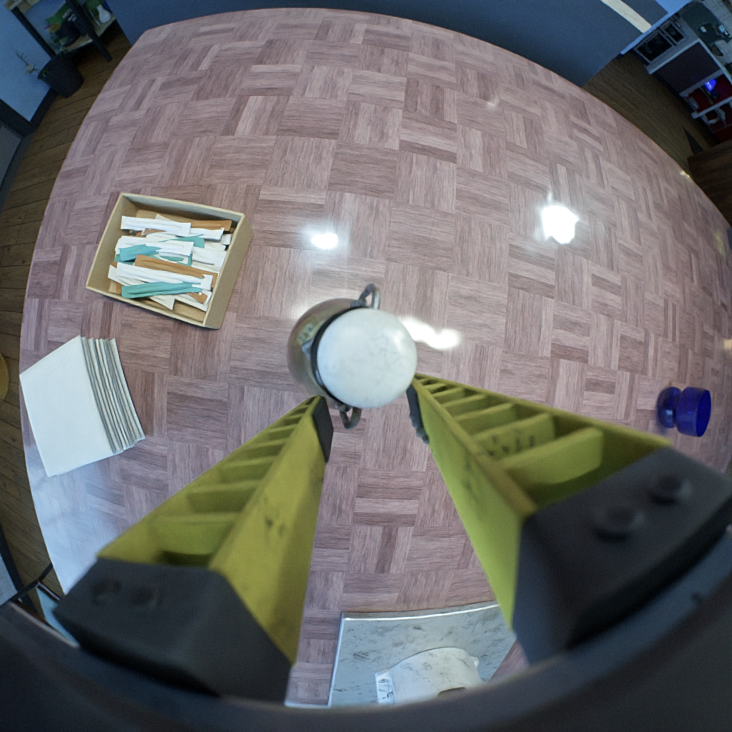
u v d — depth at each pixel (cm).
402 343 7.7
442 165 34.4
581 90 36.9
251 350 33.0
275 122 31.7
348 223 33.5
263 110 31.3
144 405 31.7
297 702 36.1
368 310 7.8
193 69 29.2
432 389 8.4
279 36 30.4
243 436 33.3
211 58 29.4
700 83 84.2
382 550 35.8
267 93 31.2
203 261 28.9
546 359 37.1
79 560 30.5
